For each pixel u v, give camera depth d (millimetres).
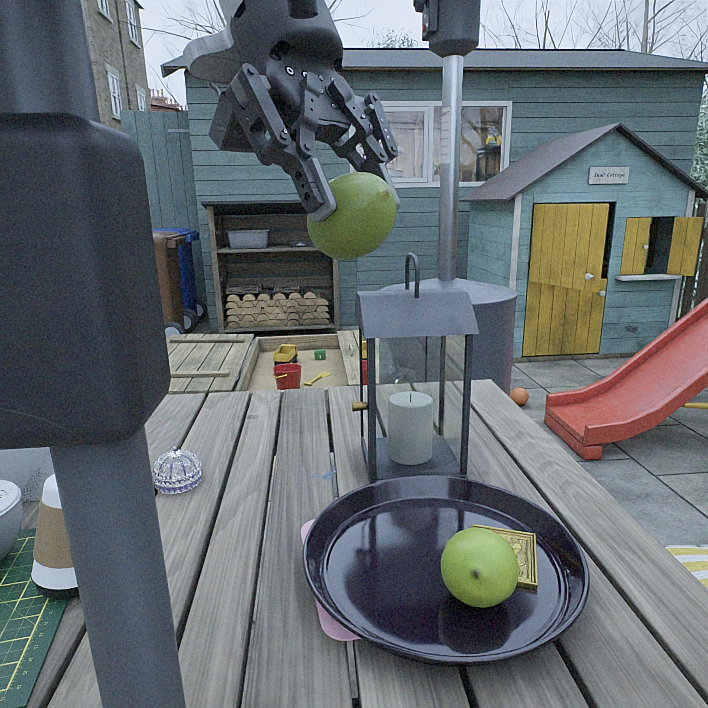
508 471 693
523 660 409
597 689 384
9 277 174
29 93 172
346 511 589
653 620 445
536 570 493
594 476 2110
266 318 4315
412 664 408
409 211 4528
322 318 4377
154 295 222
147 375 208
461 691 384
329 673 401
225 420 874
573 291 3484
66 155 166
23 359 183
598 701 375
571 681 391
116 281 184
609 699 376
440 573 500
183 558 535
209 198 4350
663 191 3351
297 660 413
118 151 188
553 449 751
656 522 1805
